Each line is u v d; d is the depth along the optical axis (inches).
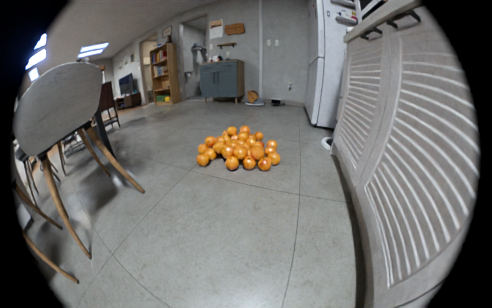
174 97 117.47
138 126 64.06
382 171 12.28
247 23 75.51
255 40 81.65
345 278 10.53
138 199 22.29
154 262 13.00
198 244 16.41
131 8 41.52
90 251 10.18
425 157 5.19
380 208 11.00
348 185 24.81
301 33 69.19
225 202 23.22
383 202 10.80
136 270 11.19
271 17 68.47
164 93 128.04
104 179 26.11
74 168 28.83
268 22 71.34
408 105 7.27
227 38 85.75
